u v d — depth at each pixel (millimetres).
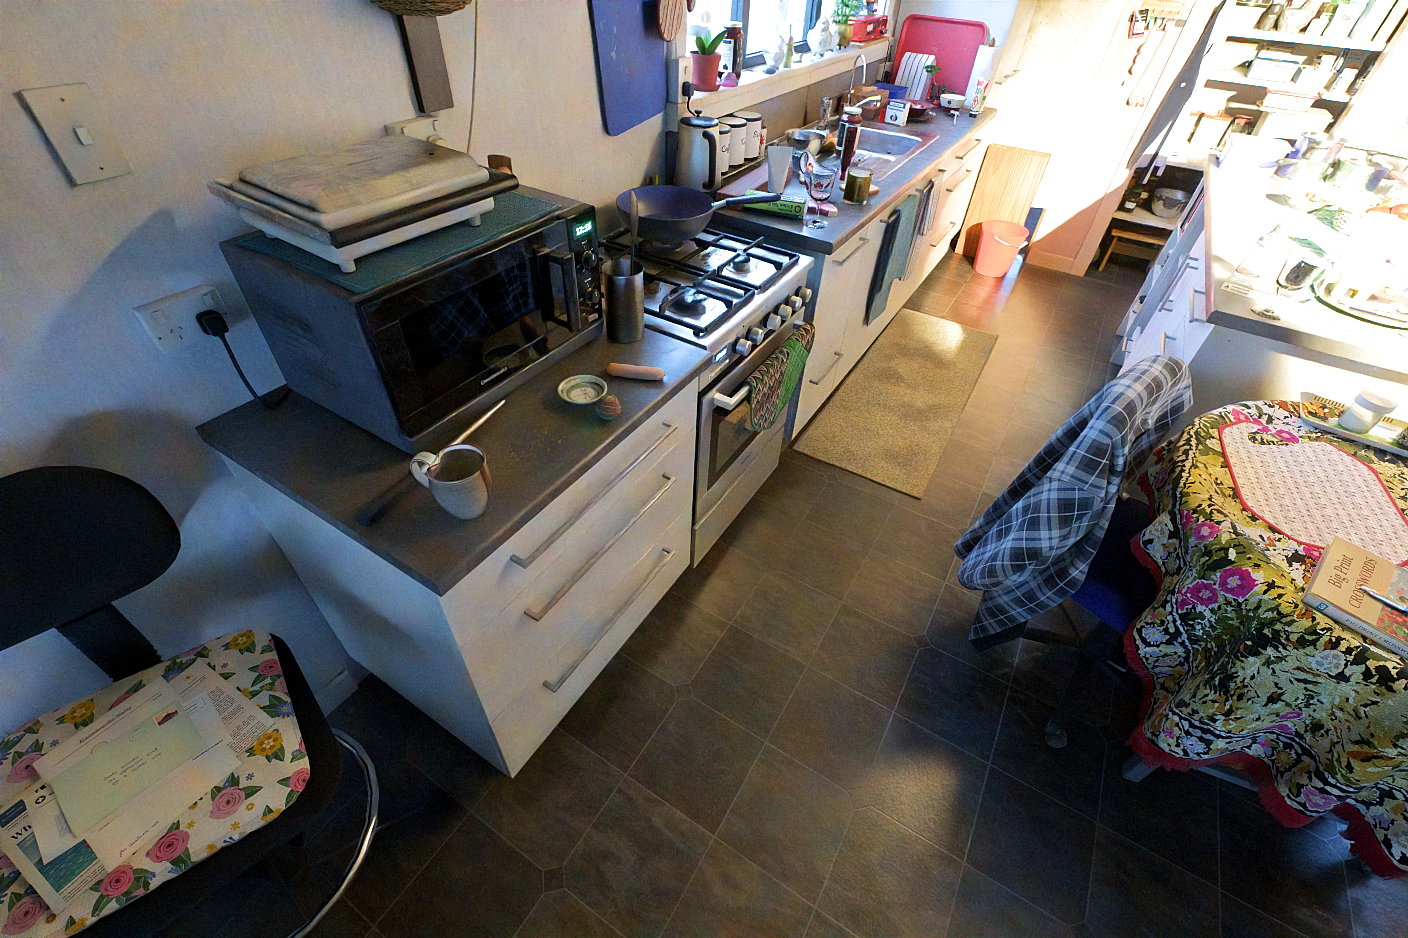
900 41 3228
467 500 904
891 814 1510
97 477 874
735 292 1604
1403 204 1995
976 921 1355
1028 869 1435
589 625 1426
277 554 1337
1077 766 1618
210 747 922
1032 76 3530
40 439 925
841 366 2526
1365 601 1072
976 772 1595
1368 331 1556
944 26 3118
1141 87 3310
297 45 1012
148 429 1040
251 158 1018
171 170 936
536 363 1205
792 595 1986
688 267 1662
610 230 1880
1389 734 995
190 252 996
